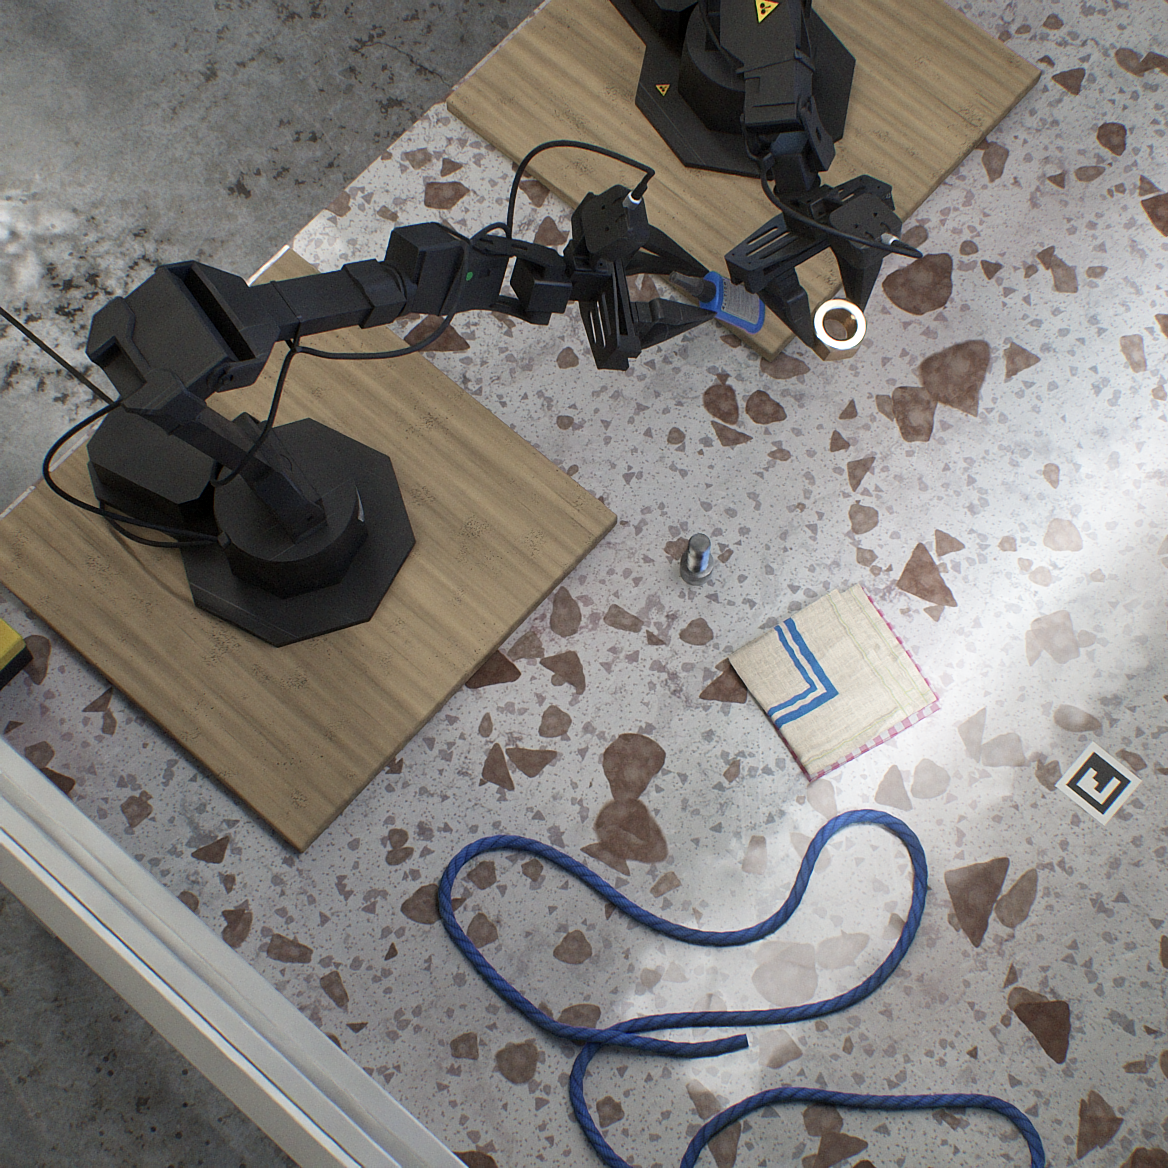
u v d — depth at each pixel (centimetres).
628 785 205.5
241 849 203.2
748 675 207.8
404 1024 197.8
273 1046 135.3
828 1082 196.3
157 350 169.5
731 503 215.3
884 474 216.4
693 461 216.8
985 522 214.7
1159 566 213.3
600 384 219.6
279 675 207.1
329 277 180.8
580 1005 198.5
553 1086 196.1
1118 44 233.5
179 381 168.4
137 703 206.2
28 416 314.1
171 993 135.5
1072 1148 194.5
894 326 221.9
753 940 200.6
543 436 217.6
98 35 335.9
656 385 219.6
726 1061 196.9
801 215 180.8
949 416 218.6
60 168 328.0
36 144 329.3
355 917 201.1
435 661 207.6
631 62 230.2
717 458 216.9
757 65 188.0
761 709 208.1
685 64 223.0
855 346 199.8
